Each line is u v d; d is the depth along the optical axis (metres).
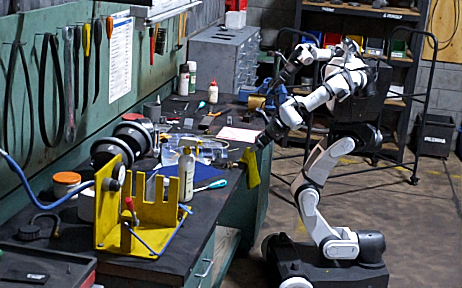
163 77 3.951
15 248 1.940
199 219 2.463
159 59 3.820
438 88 6.350
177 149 3.146
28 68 2.293
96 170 2.760
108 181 2.136
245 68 4.928
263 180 4.073
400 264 4.130
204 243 2.321
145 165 2.960
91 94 2.884
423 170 5.876
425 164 6.040
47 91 2.461
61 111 2.466
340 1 5.754
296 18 5.806
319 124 6.216
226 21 5.131
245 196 3.928
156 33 3.599
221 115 3.843
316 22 6.396
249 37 4.893
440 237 4.558
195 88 4.637
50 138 2.540
